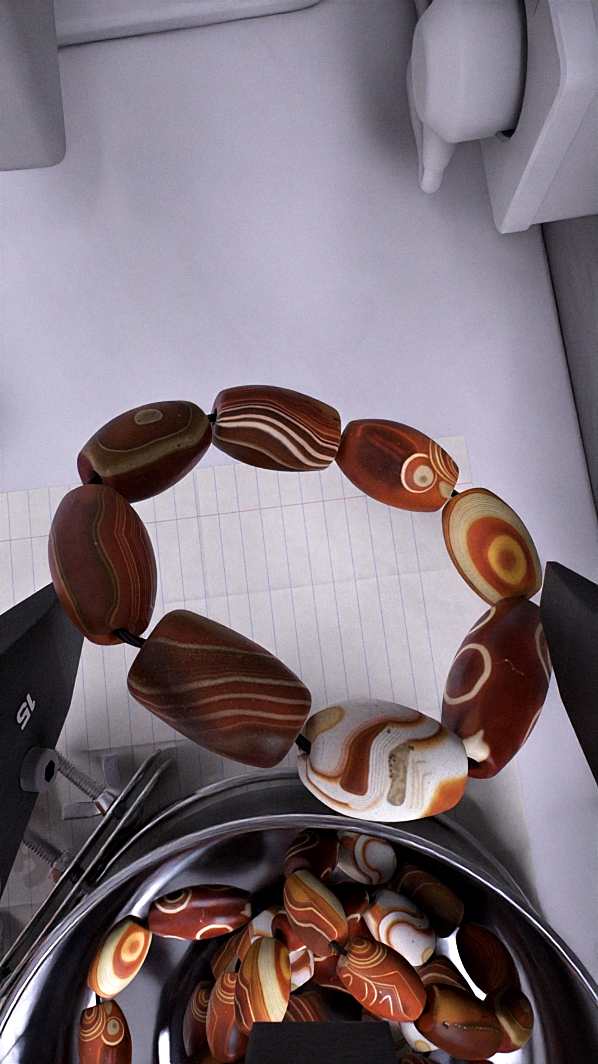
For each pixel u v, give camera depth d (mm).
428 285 314
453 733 113
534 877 277
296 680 109
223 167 327
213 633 107
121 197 327
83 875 263
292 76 332
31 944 282
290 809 236
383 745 105
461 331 310
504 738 117
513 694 119
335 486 303
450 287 314
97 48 338
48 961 227
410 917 241
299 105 329
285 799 252
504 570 139
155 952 277
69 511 113
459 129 216
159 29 334
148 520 304
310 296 316
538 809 281
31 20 169
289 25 335
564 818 280
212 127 330
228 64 334
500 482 300
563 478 299
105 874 281
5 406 315
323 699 290
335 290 316
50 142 185
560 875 277
